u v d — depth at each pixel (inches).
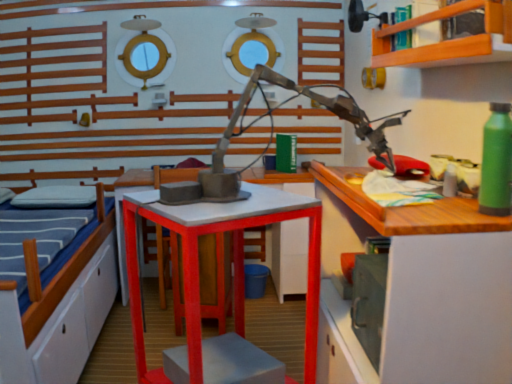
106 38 127.82
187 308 56.94
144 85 129.75
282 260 121.84
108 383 86.39
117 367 92.25
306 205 63.49
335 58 133.71
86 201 115.72
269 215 60.59
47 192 117.34
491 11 43.23
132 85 130.89
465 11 49.87
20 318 58.89
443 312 48.79
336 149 138.16
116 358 95.67
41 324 66.21
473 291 48.63
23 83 127.39
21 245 84.62
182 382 69.10
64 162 133.05
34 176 132.42
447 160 64.01
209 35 130.04
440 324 49.04
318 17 131.18
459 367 50.33
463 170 58.68
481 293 48.77
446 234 47.21
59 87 128.68
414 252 47.23
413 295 48.12
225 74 132.42
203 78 132.18
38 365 61.83
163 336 105.99
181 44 129.94
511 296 49.19
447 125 73.38
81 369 82.83
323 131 136.93
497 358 50.60
